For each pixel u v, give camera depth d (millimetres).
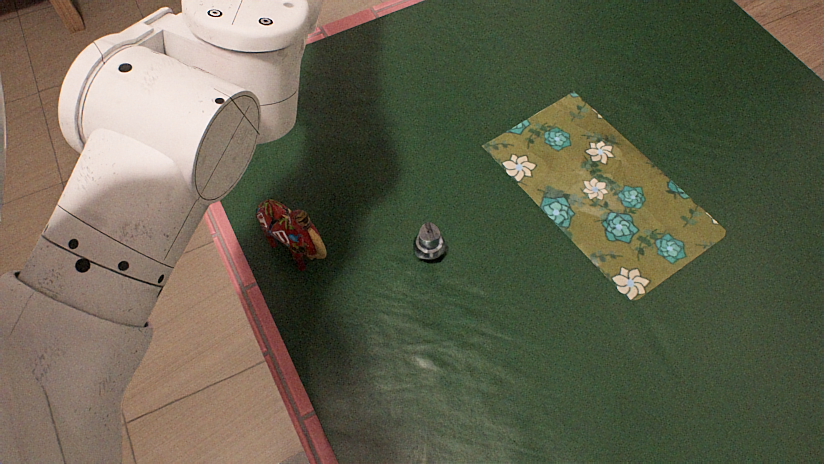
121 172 370
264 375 1376
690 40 800
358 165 712
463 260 653
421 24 819
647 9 828
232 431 1319
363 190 696
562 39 803
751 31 806
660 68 778
